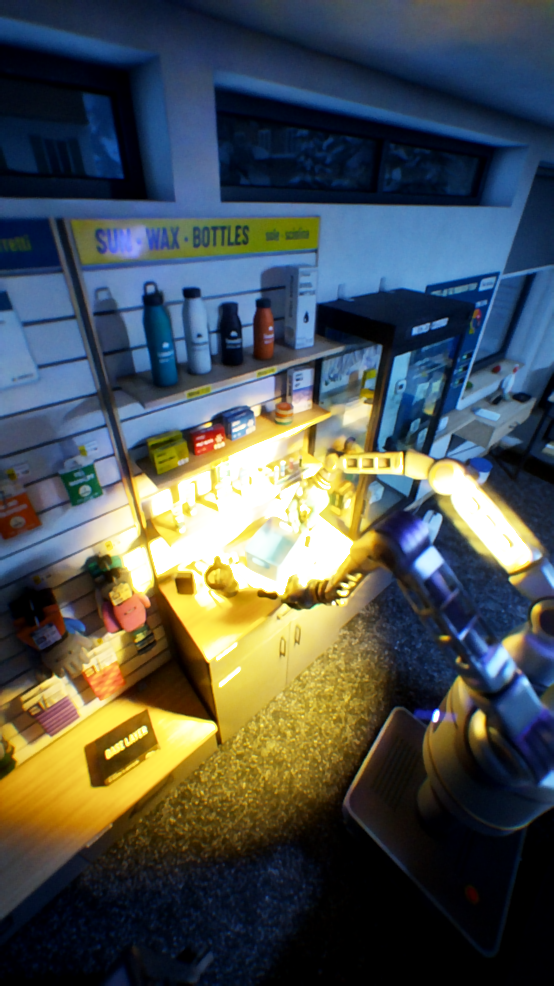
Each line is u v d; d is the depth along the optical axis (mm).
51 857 1377
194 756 1728
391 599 2672
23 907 1348
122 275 1003
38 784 1544
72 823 1452
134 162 1079
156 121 965
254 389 1496
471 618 810
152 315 956
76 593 1378
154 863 1592
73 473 1124
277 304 1380
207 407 1385
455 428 2745
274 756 1907
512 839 1464
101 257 949
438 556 793
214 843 1646
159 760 1620
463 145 1959
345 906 1511
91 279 960
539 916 1316
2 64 841
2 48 831
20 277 867
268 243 1238
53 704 1451
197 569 1709
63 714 1512
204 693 1742
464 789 1065
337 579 1083
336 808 1752
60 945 1414
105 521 1319
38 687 1412
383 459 1316
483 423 2971
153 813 1720
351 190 1650
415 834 1468
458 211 1872
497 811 1014
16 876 1336
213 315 1231
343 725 2027
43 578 1258
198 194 1052
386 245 1644
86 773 1577
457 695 1057
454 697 1079
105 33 791
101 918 1469
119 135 1048
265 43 992
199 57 913
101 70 949
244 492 1545
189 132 970
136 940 1428
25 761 1630
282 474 1683
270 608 1559
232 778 1831
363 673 2252
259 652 1678
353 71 1185
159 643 1844
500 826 1062
